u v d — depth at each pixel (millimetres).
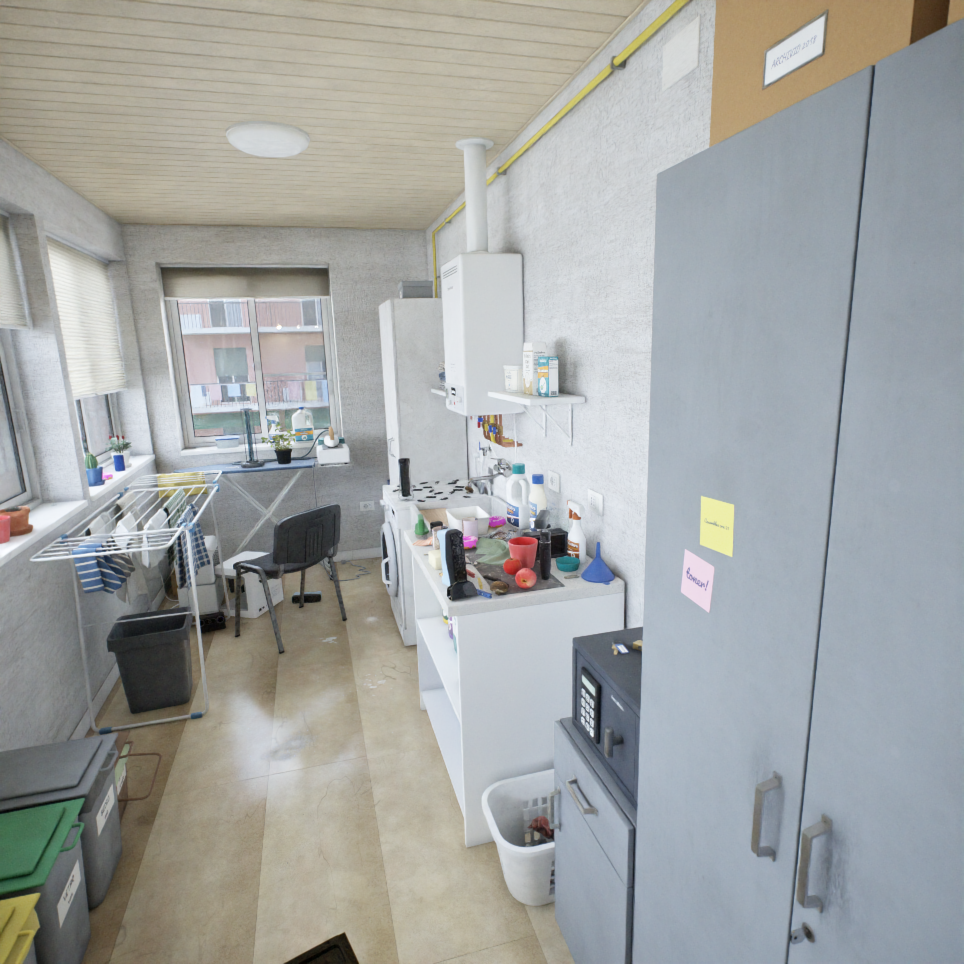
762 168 763
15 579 2361
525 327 2850
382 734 2792
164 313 4519
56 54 1887
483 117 2510
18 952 1392
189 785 2498
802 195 707
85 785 1870
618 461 2094
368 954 1774
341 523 5078
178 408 4708
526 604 2012
